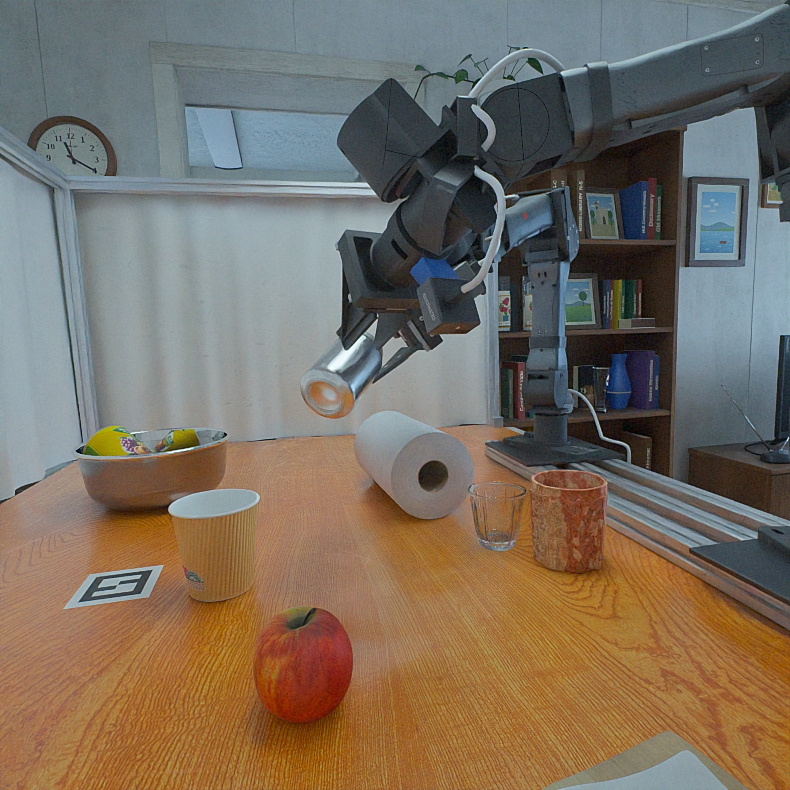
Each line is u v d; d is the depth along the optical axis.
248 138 3.442
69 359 1.184
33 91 1.659
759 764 0.302
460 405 1.459
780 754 0.308
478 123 0.398
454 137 0.399
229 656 0.423
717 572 0.507
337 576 0.558
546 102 0.393
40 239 1.110
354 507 0.783
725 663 0.392
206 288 1.277
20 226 1.032
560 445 0.937
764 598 0.457
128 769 0.314
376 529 0.691
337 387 0.543
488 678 0.385
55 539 0.696
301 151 3.718
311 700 0.328
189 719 0.354
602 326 2.011
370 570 0.570
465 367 1.449
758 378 2.435
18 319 0.979
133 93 1.723
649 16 2.105
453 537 0.654
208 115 2.919
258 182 1.231
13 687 0.394
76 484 0.971
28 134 1.669
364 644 0.433
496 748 0.320
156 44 1.708
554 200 0.852
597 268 2.148
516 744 0.323
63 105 1.682
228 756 0.321
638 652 0.410
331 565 0.586
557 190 0.842
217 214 1.265
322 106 2.220
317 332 1.342
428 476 0.773
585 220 1.931
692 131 2.209
